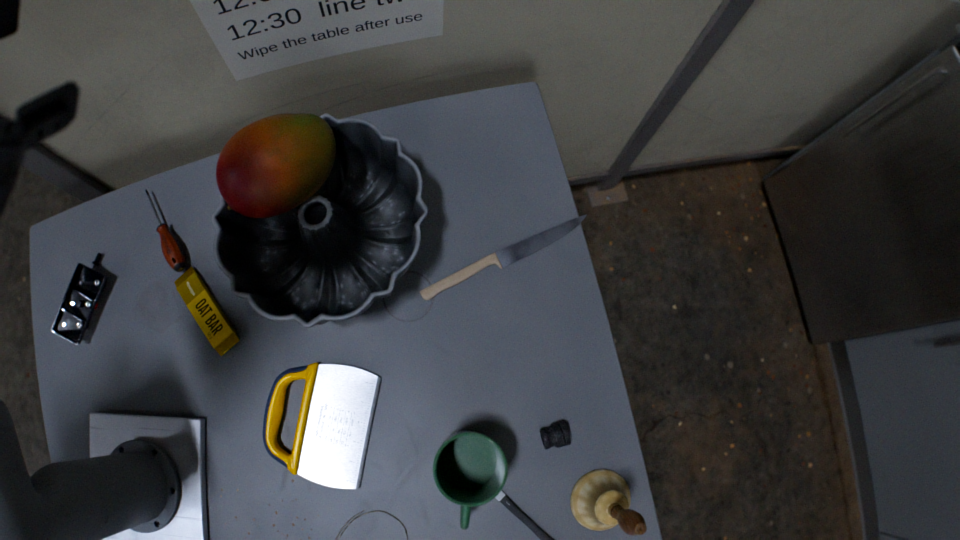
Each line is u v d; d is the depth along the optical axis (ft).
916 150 2.946
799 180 4.350
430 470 2.067
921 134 2.855
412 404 2.089
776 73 3.106
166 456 1.877
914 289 3.319
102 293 1.975
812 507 4.741
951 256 2.893
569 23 2.252
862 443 4.659
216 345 1.977
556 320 2.193
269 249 2.058
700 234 4.911
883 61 3.041
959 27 2.214
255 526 1.956
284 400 2.001
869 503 4.646
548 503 2.104
